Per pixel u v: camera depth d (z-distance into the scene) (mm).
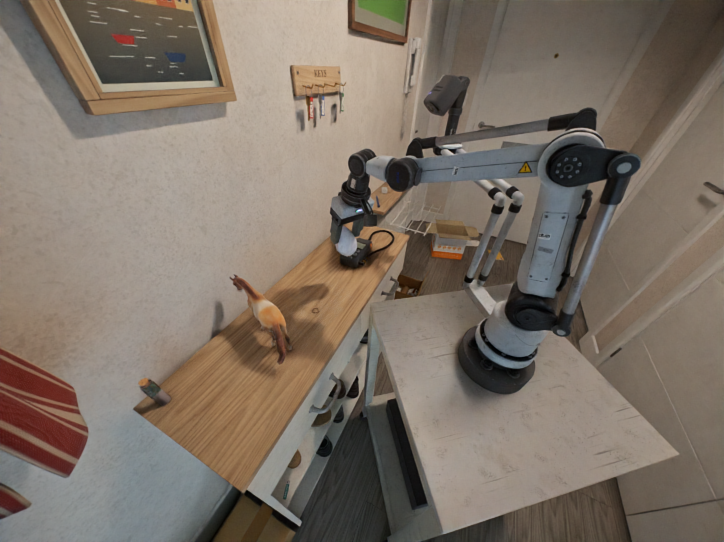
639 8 1539
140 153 414
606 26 1629
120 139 387
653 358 1141
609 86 1769
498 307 513
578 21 1665
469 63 2012
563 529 1001
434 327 676
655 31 1551
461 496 411
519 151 366
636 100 1752
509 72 1945
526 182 2316
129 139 396
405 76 1295
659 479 950
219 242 602
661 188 1532
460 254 2350
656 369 1111
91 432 475
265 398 540
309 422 647
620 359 1328
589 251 321
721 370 871
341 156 981
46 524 454
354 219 611
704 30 1486
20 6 279
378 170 482
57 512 465
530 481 429
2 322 336
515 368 506
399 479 930
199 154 499
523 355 492
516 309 447
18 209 320
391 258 949
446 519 389
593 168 289
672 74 1625
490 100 2090
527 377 526
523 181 2322
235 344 639
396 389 554
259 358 612
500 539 973
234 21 482
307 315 721
